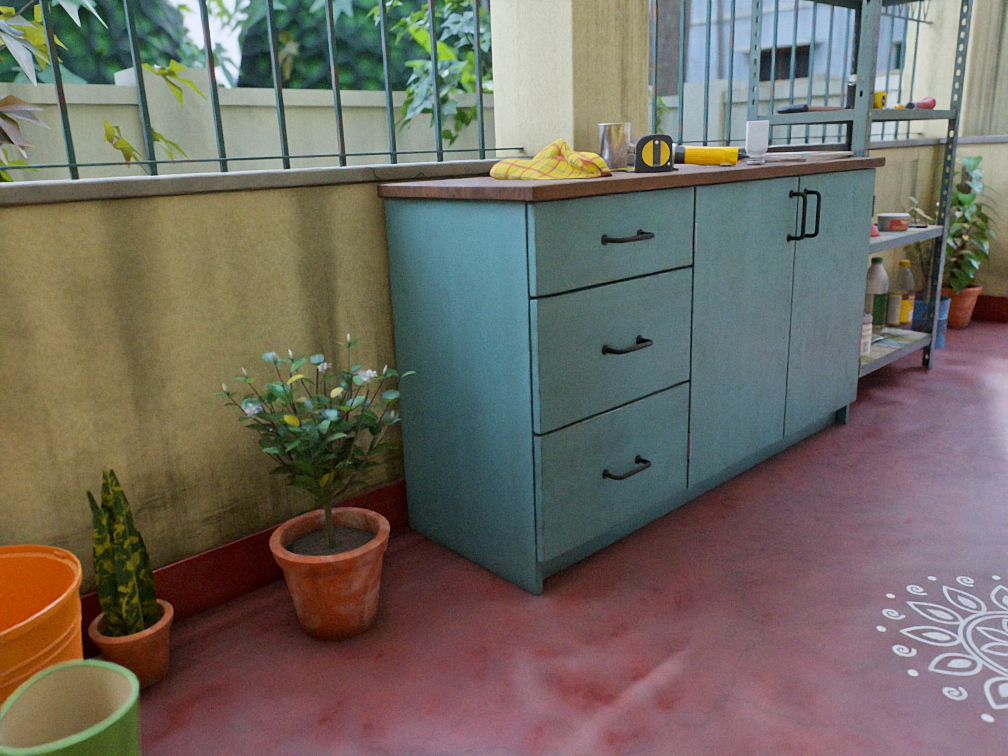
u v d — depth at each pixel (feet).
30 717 2.398
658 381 5.158
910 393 8.265
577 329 4.525
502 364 4.569
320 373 5.071
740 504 5.893
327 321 5.040
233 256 4.549
